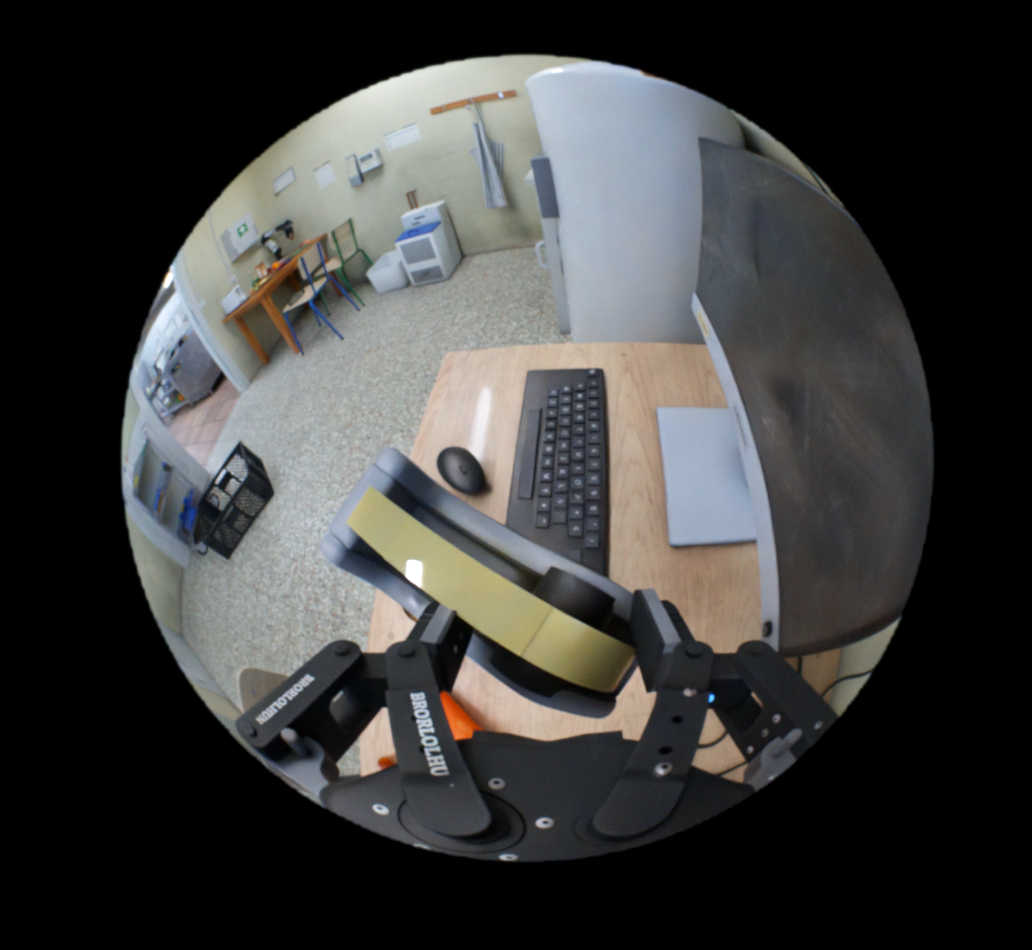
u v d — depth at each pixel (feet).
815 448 0.624
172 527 4.214
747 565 1.187
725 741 0.773
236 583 4.187
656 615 0.311
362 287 9.098
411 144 5.173
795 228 0.464
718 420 1.542
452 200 6.969
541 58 2.046
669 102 0.674
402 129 4.612
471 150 5.537
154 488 3.627
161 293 7.085
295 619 3.755
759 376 0.944
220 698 2.302
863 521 0.395
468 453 1.620
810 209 0.338
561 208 1.867
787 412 0.772
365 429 5.438
